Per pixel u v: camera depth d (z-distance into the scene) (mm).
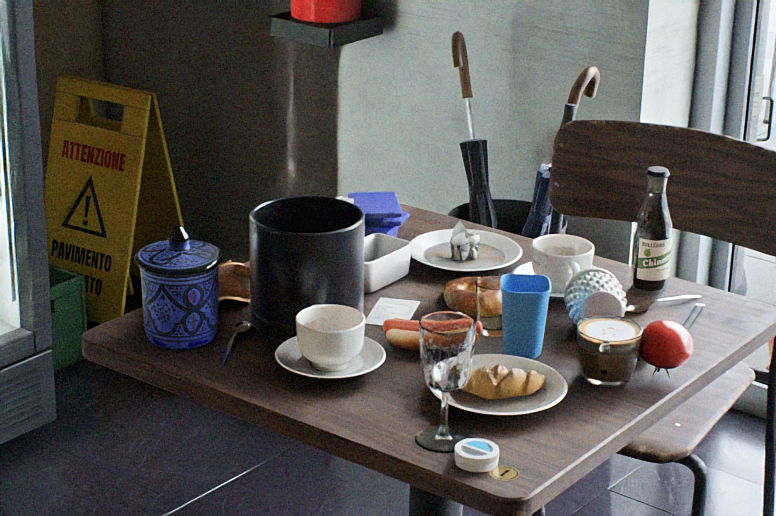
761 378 2865
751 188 2814
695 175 2870
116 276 3880
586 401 2049
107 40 4282
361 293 2222
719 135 2840
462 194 3679
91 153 3896
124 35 4236
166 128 4232
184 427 3588
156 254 2152
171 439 3536
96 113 4338
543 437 1959
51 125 4227
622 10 3292
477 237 2452
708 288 2395
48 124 4218
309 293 2162
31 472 3393
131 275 4384
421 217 2650
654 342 2078
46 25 4135
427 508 2335
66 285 3796
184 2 4066
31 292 3388
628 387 2088
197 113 4145
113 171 3864
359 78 3776
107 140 3868
